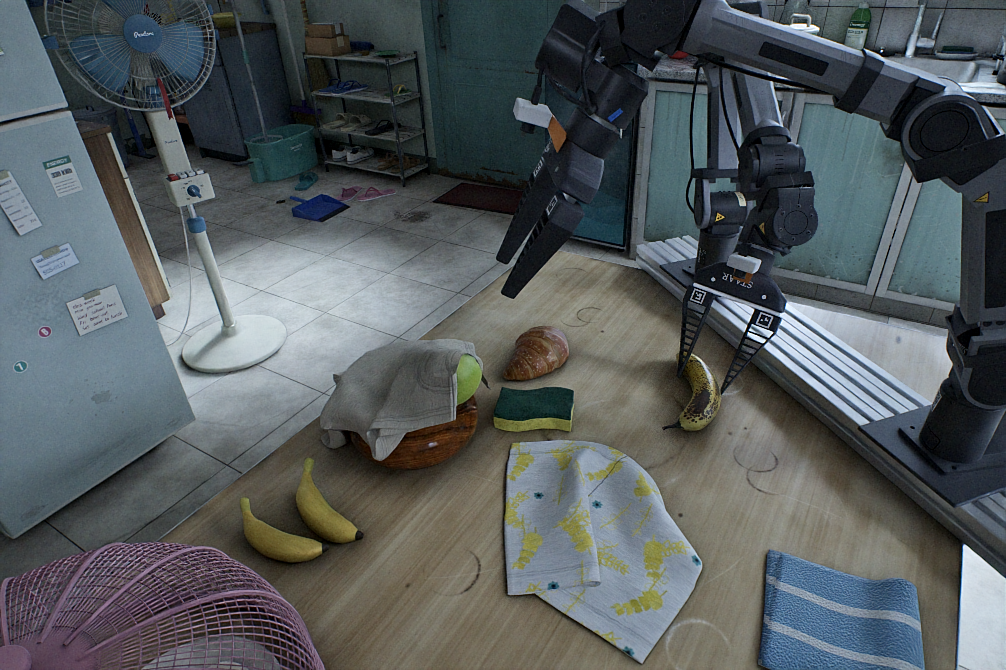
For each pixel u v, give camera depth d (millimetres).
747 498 769
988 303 638
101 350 1699
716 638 623
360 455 860
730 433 865
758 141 875
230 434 2045
